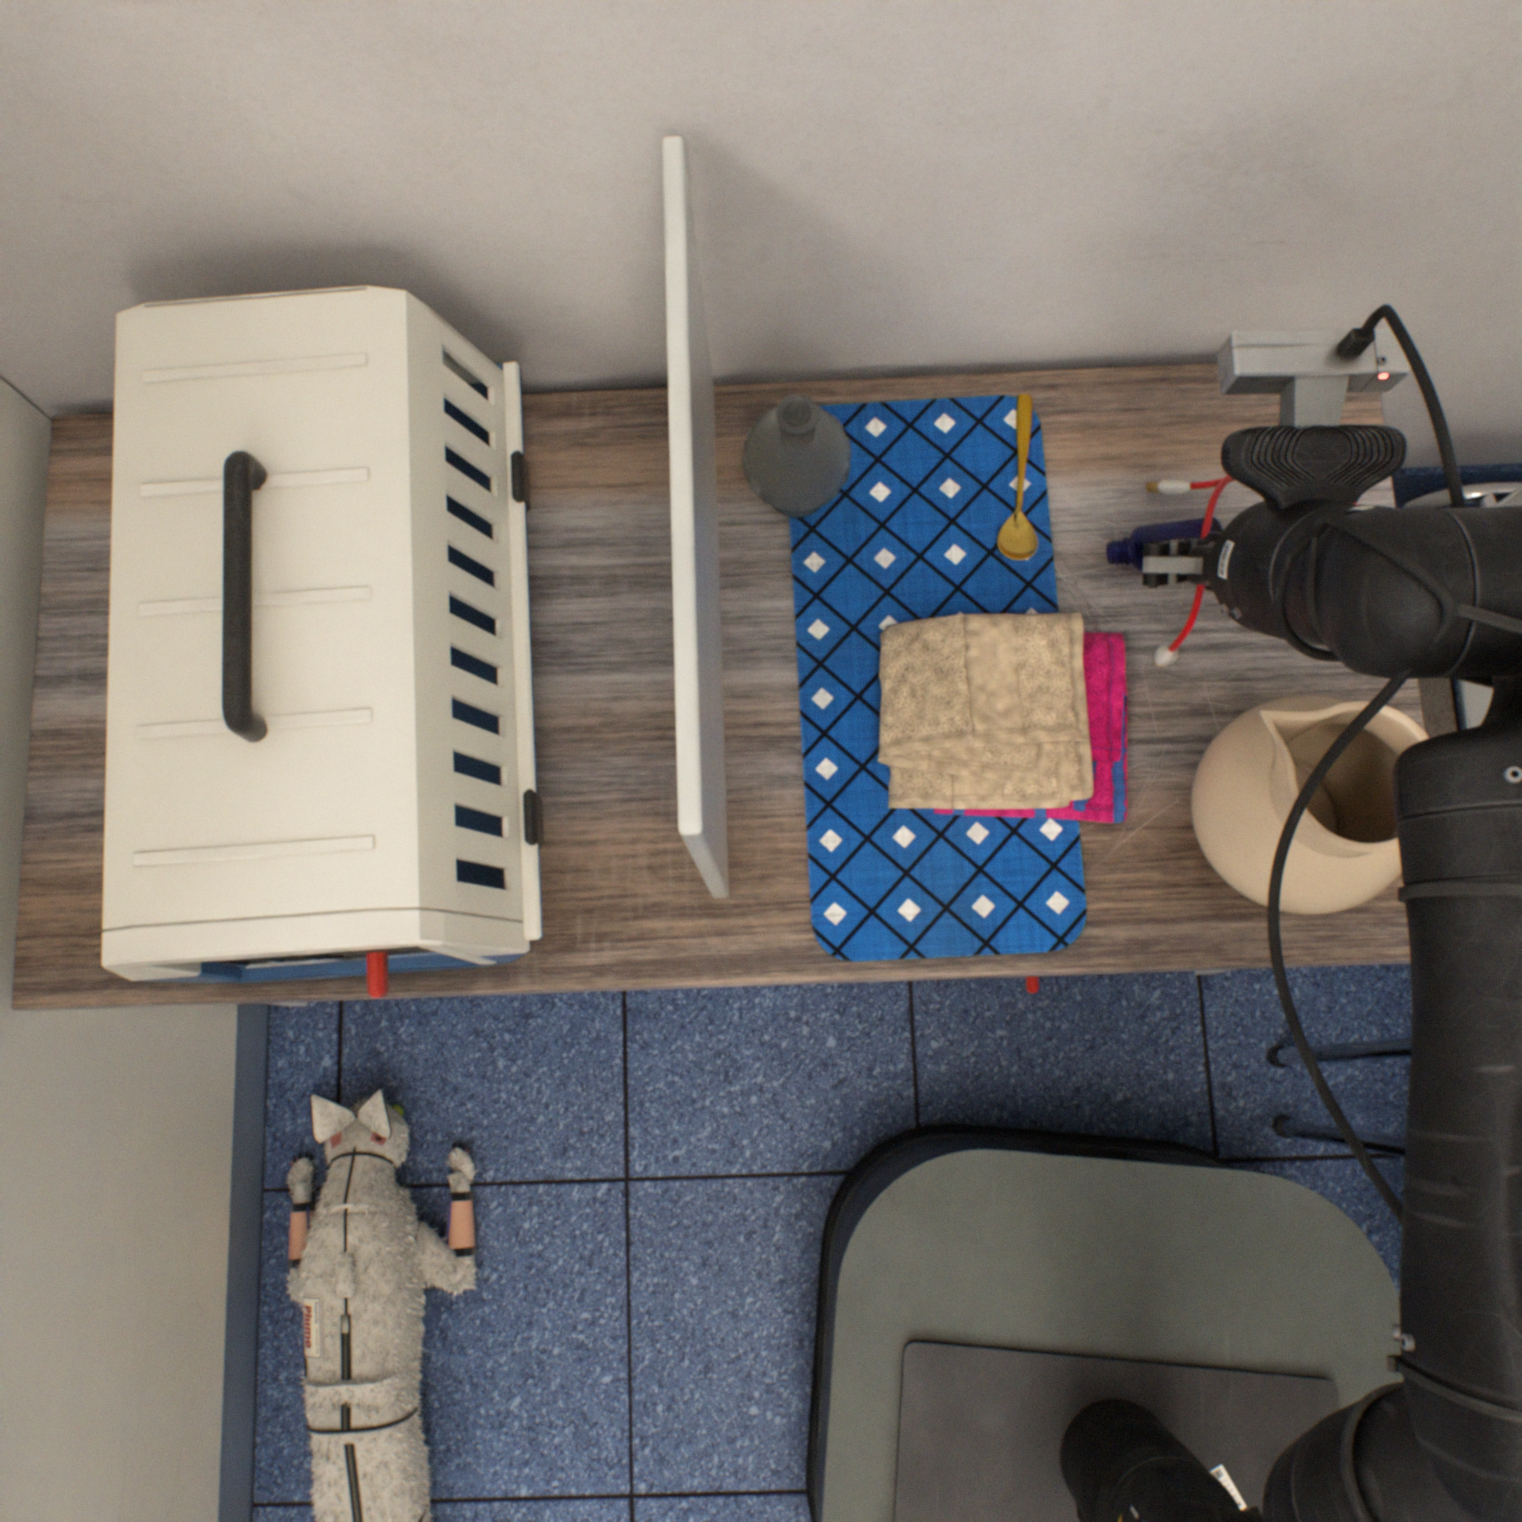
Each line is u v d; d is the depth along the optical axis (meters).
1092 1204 1.199
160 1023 1.273
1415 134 0.826
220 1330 1.378
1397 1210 0.641
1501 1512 0.514
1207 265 0.958
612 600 1.046
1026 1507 1.145
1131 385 1.066
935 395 1.070
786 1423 1.452
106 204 0.850
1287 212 0.899
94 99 0.759
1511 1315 0.512
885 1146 1.479
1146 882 0.992
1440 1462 0.542
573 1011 1.542
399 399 0.845
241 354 0.847
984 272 0.957
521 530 0.947
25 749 1.064
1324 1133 1.384
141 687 0.808
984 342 1.052
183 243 0.893
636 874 1.005
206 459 0.834
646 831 1.011
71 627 1.055
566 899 1.003
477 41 0.725
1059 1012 1.525
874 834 1.001
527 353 1.046
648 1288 1.483
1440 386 1.149
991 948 0.983
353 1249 1.369
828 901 0.993
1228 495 1.047
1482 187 0.880
